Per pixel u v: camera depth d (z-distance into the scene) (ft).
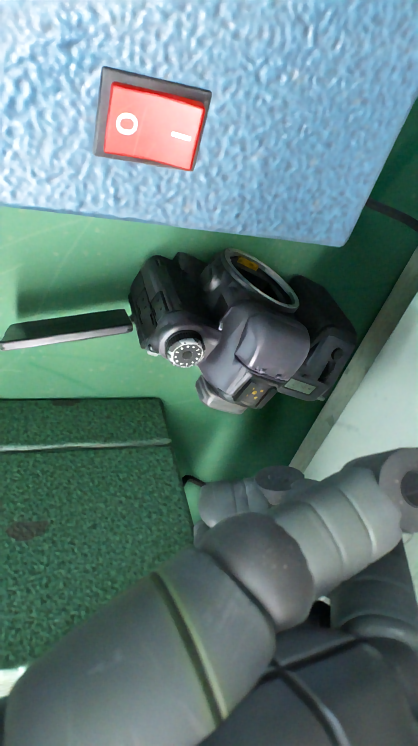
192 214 0.567
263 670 0.239
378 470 0.309
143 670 0.217
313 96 0.511
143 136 0.474
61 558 0.972
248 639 0.237
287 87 0.497
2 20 0.401
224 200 0.566
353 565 0.286
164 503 1.131
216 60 0.463
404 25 0.487
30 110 0.450
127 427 1.276
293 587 0.262
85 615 0.903
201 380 1.020
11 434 1.164
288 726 0.215
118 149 0.475
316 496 0.296
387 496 0.301
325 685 0.233
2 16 0.399
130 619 0.238
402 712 0.232
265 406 1.563
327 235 0.639
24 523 1.006
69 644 0.239
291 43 0.470
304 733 0.213
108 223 0.998
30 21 0.406
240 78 0.480
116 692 0.211
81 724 0.204
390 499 0.301
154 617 0.236
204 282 0.992
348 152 0.565
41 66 0.429
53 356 1.197
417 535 1.227
